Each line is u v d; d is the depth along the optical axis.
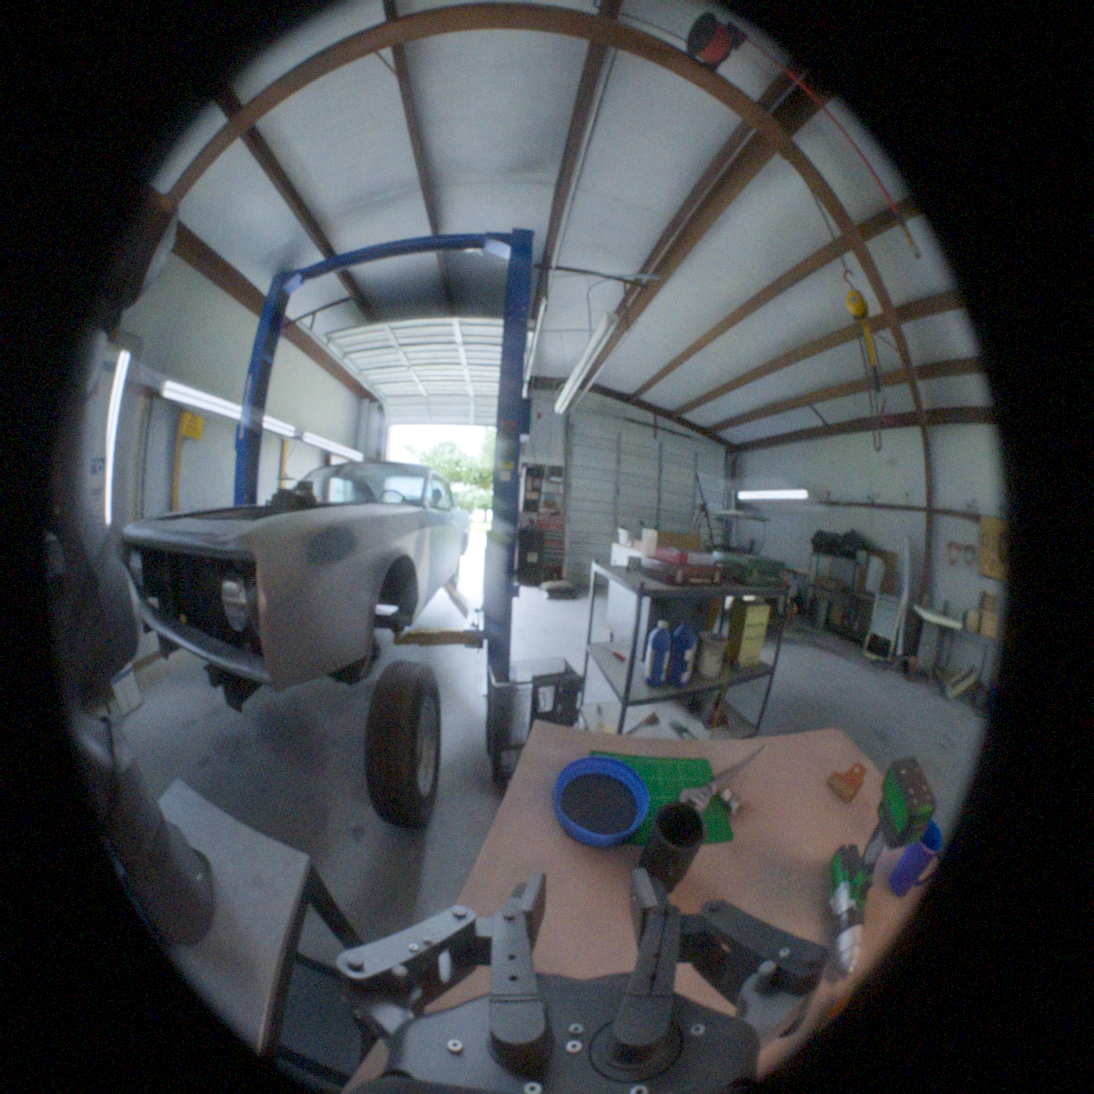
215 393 1.611
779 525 5.266
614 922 0.216
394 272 2.502
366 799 1.063
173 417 1.036
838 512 3.381
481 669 2.608
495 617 2.254
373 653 1.399
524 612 4.371
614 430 6.121
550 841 0.355
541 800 0.438
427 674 1.155
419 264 2.496
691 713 1.691
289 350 2.848
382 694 0.943
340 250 1.876
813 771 0.326
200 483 1.622
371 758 0.806
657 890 0.074
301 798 0.888
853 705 1.277
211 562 0.691
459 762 1.480
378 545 1.124
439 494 2.341
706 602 1.550
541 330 3.897
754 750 0.470
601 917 0.226
